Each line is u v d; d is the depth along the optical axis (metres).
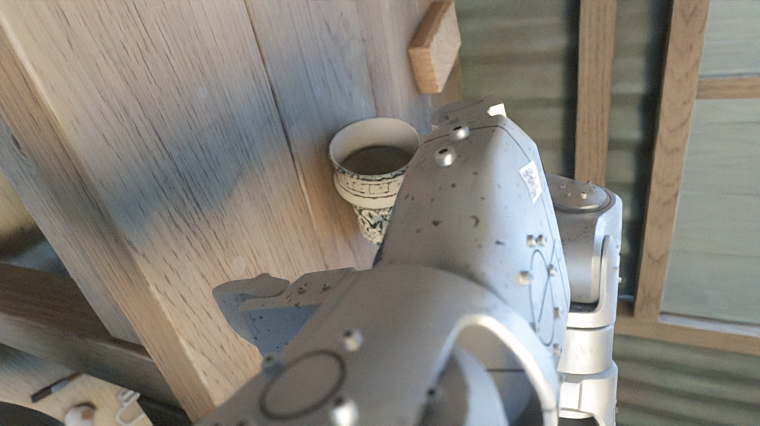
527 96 0.768
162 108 0.256
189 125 0.273
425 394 0.070
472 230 0.112
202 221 0.287
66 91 0.210
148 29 0.245
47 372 0.831
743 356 0.877
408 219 0.123
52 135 0.215
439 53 0.557
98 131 0.225
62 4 0.206
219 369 0.308
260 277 0.174
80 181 0.227
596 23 0.635
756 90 0.610
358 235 0.468
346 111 0.430
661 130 0.669
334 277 0.152
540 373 0.090
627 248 0.842
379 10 0.474
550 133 0.786
